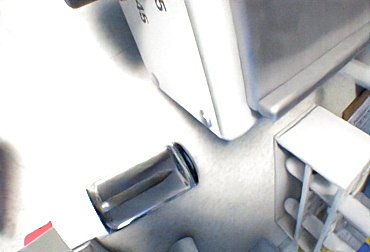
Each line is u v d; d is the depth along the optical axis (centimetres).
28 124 9.6
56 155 10.9
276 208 25.5
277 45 5.8
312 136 17.6
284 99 6.1
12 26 7.6
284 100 6.0
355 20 7.2
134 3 7.1
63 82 9.6
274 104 6.0
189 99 7.8
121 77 10.8
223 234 22.8
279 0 5.1
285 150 20.2
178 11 5.2
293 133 18.4
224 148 16.6
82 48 9.4
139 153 13.3
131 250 17.0
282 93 6.2
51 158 10.8
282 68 6.2
